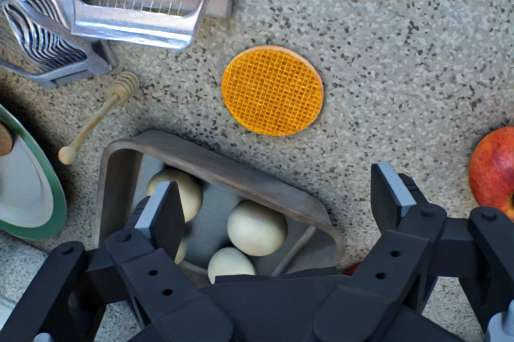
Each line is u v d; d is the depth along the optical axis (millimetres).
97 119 295
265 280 99
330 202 387
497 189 258
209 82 328
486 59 262
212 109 345
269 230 375
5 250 561
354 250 425
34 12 237
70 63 315
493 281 92
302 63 293
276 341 79
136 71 335
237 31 294
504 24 241
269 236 376
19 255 565
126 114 368
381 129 323
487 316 95
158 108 356
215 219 436
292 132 335
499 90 274
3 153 405
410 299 99
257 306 90
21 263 558
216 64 316
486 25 246
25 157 437
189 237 468
